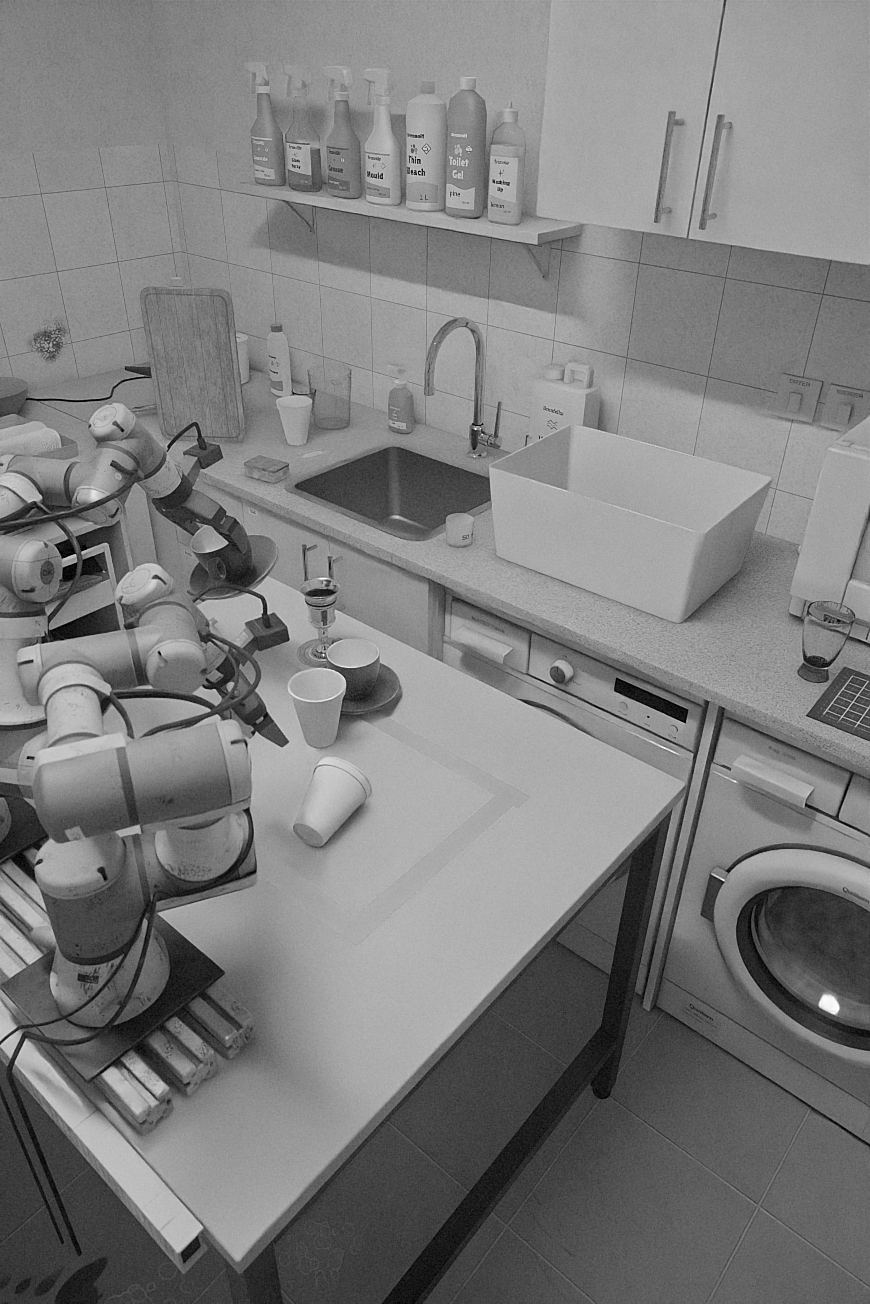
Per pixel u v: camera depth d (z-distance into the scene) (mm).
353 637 1792
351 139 2193
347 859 1313
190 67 2610
